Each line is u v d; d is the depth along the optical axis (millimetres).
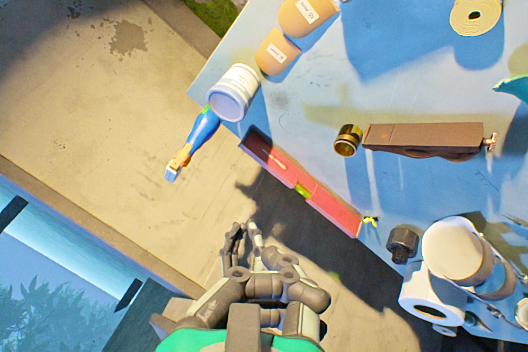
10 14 1176
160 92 1393
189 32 1528
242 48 603
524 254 685
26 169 1092
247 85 613
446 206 681
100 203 1180
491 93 458
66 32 1258
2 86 1113
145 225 1239
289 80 610
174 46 1477
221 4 1454
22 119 1120
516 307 792
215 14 1525
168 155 1346
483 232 691
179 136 1390
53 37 1231
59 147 1156
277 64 588
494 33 400
